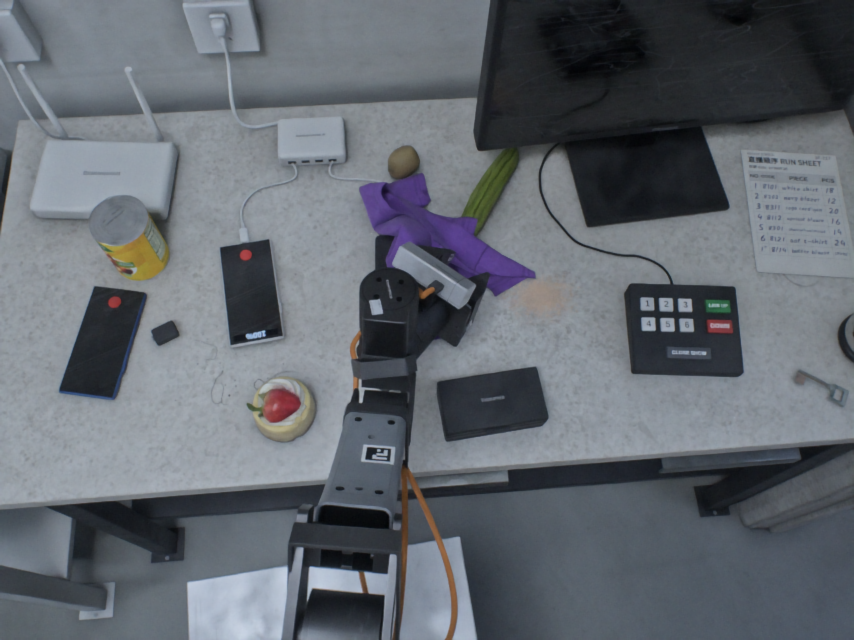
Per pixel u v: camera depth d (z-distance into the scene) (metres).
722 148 1.195
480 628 1.603
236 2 0.995
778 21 0.909
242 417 1.002
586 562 1.662
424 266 0.821
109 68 1.128
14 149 1.160
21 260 1.085
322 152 1.137
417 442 0.995
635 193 1.143
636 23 0.875
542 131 1.035
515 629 1.604
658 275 1.103
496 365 1.041
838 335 1.067
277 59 1.140
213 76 1.161
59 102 1.185
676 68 0.958
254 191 1.137
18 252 1.090
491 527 1.686
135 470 0.971
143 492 0.960
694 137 1.188
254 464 0.978
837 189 1.169
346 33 1.105
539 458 0.991
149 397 1.010
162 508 1.489
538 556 1.664
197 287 1.075
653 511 1.710
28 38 1.023
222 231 1.112
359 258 1.101
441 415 0.992
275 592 0.916
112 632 1.581
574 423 1.011
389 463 0.669
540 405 0.977
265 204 1.133
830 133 1.213
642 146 1.178
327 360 1.037
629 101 1.004
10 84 1.141
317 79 1.186
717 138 1.203
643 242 1.124
